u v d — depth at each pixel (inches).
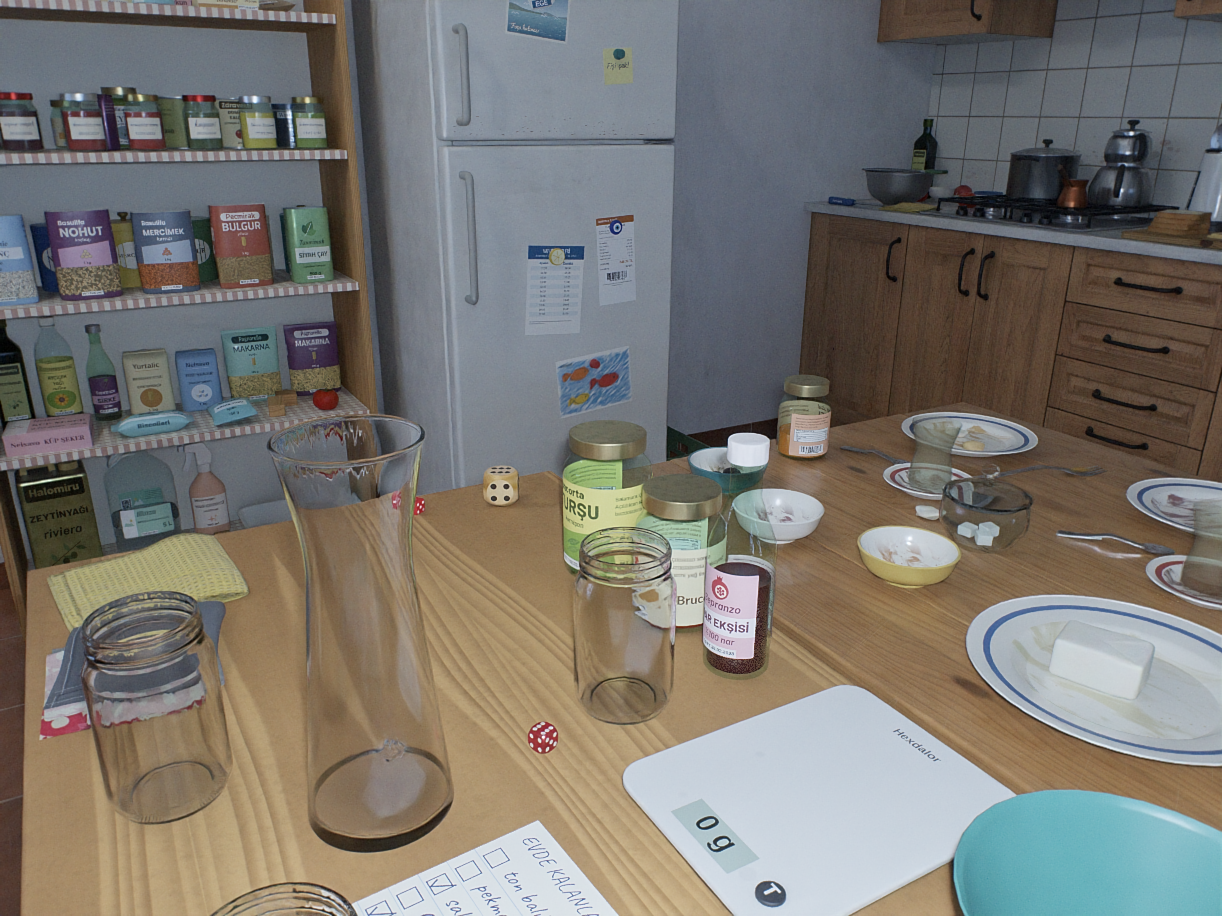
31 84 85.61
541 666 30.89
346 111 88.35
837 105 133.30
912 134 142.04
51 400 90.11
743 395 140.91
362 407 99.17
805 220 136.71
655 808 23.58
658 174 89.68
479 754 26.62
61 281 82.69
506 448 90.43
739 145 127.07
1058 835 20.49
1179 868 19.76
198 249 92.02
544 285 87.16
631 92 85.68
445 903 21.29
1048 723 27.88
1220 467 91.80
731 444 28.15
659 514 31.69
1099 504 46.25
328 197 98.82
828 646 33.66
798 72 128.27
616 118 85.72
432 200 83.04
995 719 29.65
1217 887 19.24
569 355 90.81
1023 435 54.01
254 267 90.16
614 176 87.40
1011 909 19.88
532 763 26.26
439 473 94.40
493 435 89.29
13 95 76.61
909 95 139.41
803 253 138.40
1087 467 51.14
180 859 22.79
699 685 29.92
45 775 25.63
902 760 25.41
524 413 90.26
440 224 82.91
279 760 26.30
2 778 70.08
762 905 20.70
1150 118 113.91
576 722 28.05
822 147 134.23
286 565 37.64
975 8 117.80
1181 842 19.82
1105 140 119.19
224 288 89.68
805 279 140.12
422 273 88.67
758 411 143.40
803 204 135.63
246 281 90.09
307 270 92.60
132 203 92.51
